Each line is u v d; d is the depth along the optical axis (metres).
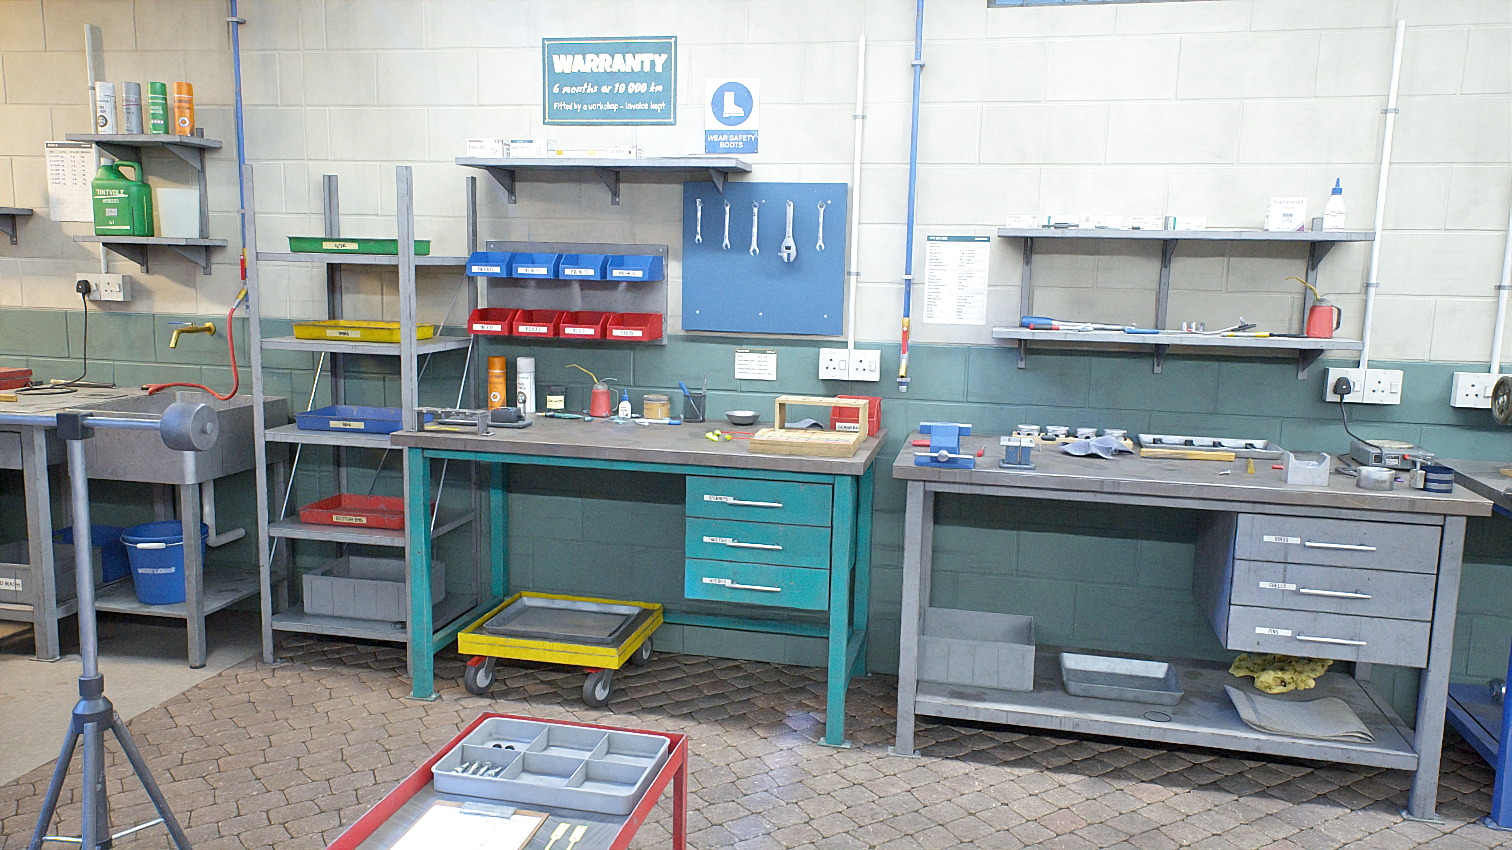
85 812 2.179
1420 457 3.323
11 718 3.610
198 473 3.967
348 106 4.275
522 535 4.361
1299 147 3.587
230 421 4.114
